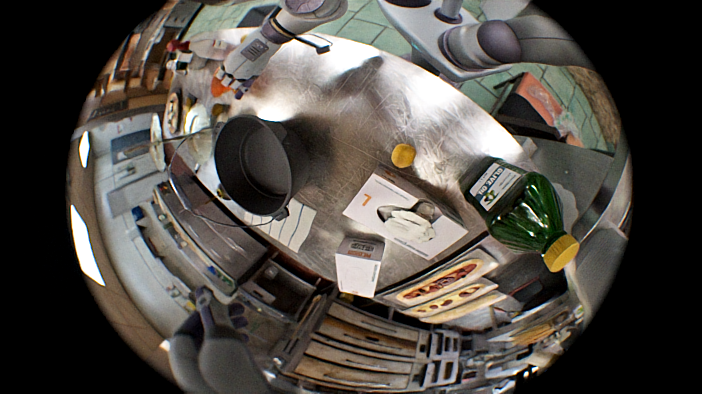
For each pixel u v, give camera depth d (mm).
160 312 717
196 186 2107
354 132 354
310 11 81
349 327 1386
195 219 1721
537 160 272
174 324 743
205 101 443
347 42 254
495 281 404
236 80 206
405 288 536
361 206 333
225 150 396
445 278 440
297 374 654
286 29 136
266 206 437
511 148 251
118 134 1237
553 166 206
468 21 169
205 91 422
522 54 86
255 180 501
